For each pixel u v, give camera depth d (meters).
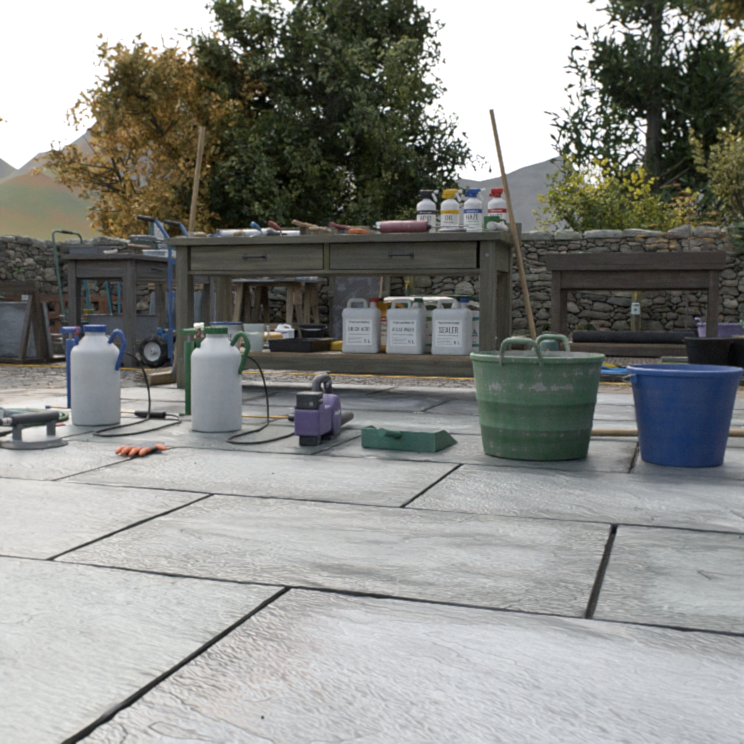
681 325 10.400
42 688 1.058
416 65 40.762
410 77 38.884
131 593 1.410
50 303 12.836
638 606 1.361
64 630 1.246
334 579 1.488
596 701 1.032
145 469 2.482
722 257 6.759
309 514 1.958
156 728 0.957
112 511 1.968
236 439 3.057
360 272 4.645
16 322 7.481
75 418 3.387
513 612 1.344
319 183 35.567
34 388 5.204
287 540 1.736
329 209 38.127
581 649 1.191
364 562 1.592
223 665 1.129
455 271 4.493
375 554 1.643
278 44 38.816
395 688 1.061
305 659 1.147
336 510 1.998
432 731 0.954
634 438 3.136
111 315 7.163
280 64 37.328
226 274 4.923
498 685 1.074
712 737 0.946
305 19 35.943
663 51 15.181
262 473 2.435
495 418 2.688
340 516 1.940
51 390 4.904
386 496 2.145
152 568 1.548
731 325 8.475
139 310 12.589
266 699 1.031
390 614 1.319
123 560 1.595
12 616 1.301
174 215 36.387
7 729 0.954
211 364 3.198
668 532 1.814
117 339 7.175
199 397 3.219
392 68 35.537
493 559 1.610
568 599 1.395
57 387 5.276
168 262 6.917
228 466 2.536
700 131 16.271
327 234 4.824
